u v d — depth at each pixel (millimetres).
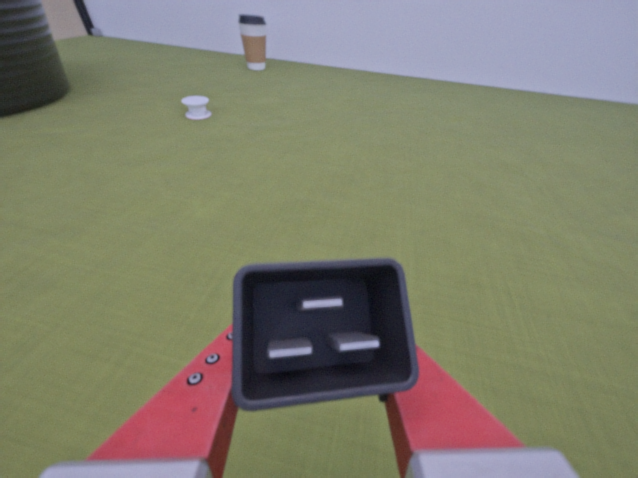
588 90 702
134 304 207
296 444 152
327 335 64
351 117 513
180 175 336
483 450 50
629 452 159
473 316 218
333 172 365
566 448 159
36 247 241
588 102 683
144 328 194
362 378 52
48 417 154
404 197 333
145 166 346
